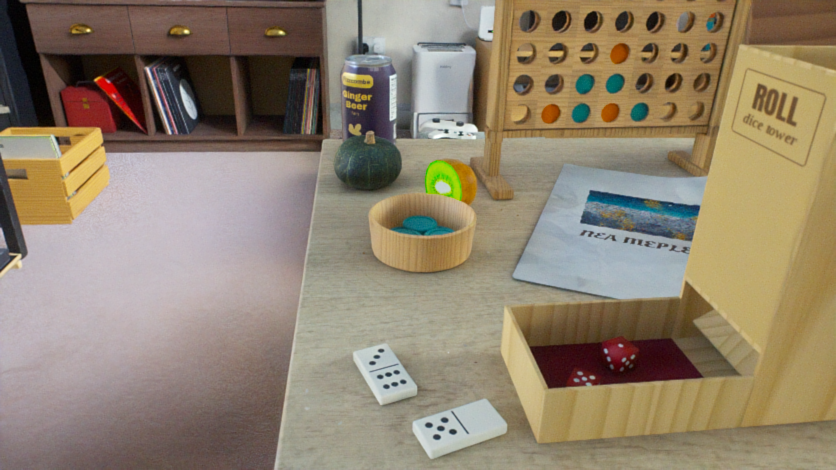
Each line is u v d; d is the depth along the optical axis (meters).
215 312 1.780
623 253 0.547
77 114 2.911
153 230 2.241
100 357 1.585
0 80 2.687
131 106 2.974
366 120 0.724
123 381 1.504
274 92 3.276
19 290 1.858
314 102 2.972
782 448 0.345
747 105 0.342
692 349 0.420
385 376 0.379
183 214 2.369
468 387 0.384
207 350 1.621
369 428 0.350
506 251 0.548
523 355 0.364
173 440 1.337
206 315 1.765
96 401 1.440
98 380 1.505
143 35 2.724
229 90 3.249
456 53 3.006
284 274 1.985
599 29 0.640
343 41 3.229
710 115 0.703
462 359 0.408
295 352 0.411
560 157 0.780
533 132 0.676
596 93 0.667
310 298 0.470
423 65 3.015
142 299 1.832
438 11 3.209
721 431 0.355
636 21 0.640
